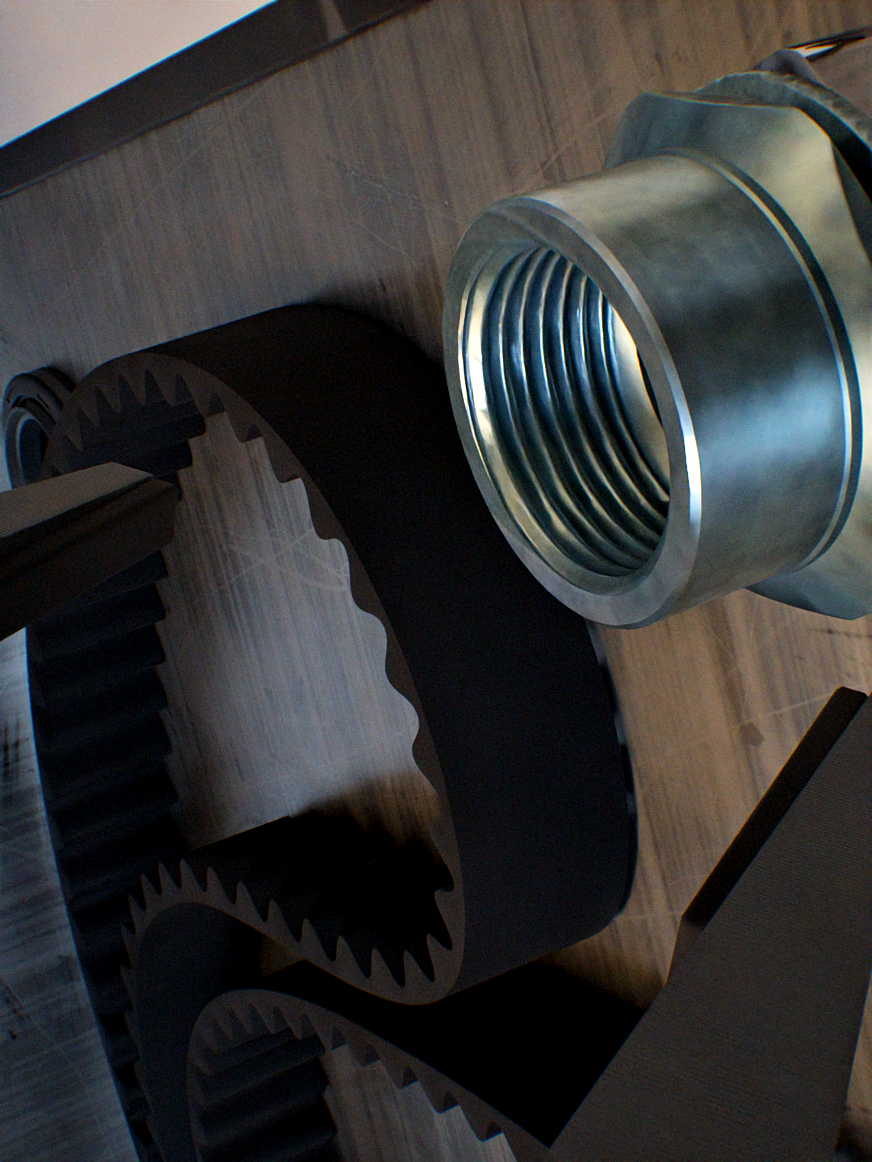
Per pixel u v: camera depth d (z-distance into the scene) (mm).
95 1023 577
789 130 197
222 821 491
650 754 322
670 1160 83
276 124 361
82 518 140
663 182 199
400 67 321
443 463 326
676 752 316
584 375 224
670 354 187
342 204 350
